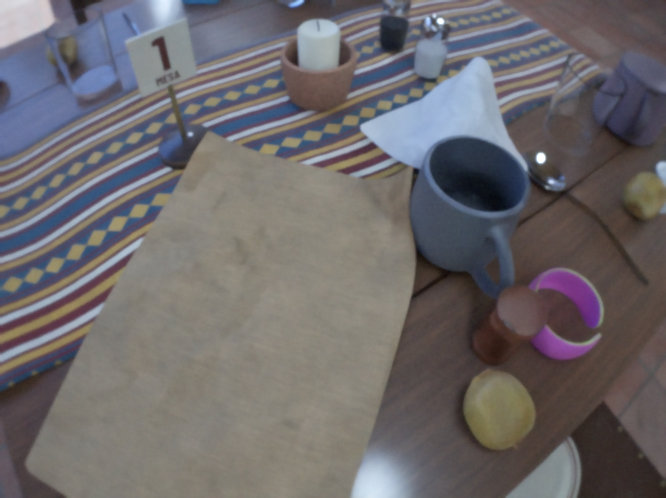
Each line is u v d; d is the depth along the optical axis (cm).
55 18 209.5
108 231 38.3
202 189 40.8
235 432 29.6
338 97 46.0
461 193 39.8
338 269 36.8
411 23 59.5
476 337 32.6
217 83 50.0
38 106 48.7
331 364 32.6
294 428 30.0
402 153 43.1
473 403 28.1
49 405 29.4
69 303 34.1
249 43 55.2
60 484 26.1
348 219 39.6
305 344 33.3
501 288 31.4
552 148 46.5
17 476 26.1
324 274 36.6
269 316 34.4
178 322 33.8
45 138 45.0
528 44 58.8
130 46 31.5
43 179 41.6
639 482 52.6
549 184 42.9
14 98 50.0
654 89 41.2
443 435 30.0
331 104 46.5
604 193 43.3
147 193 40.7
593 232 40.3
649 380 107.1
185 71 36.7
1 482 86.1
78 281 35.3
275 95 48.9
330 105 46.6
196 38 56.1
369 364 32.7
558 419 30.5
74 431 28.5
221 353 32.7
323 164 43.2
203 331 33.6
